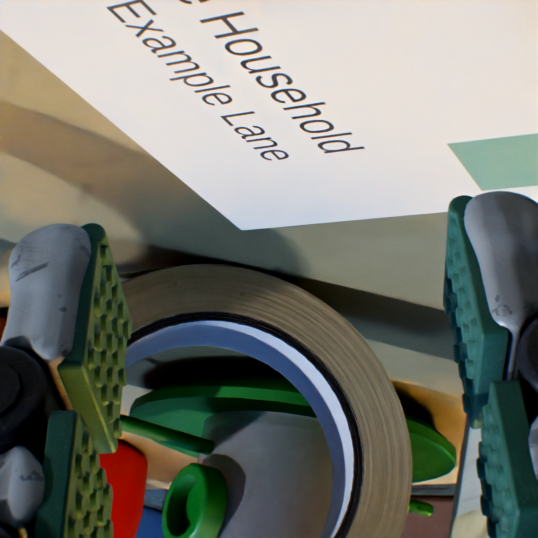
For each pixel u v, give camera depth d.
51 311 0.142
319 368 0.310
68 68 0.216
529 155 0.221
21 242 0.151
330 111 0.217
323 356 0.311
